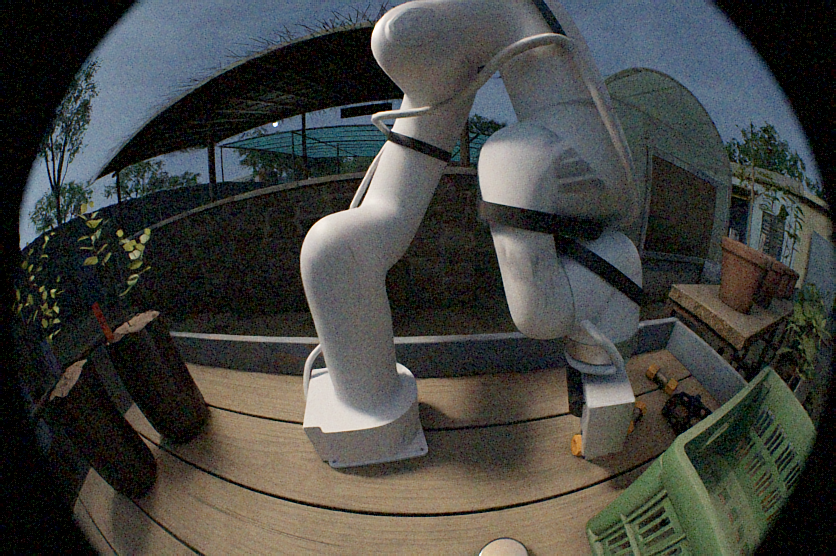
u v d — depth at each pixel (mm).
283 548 154
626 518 112
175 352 260
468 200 1906
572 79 102
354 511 219
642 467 209
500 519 201
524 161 132
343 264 194
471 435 316
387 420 258
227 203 1808
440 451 295
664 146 1509
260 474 238
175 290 2165
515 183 140
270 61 1197
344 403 267
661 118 1372
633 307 159
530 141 129
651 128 1451
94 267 2579
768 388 85
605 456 246
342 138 7587
